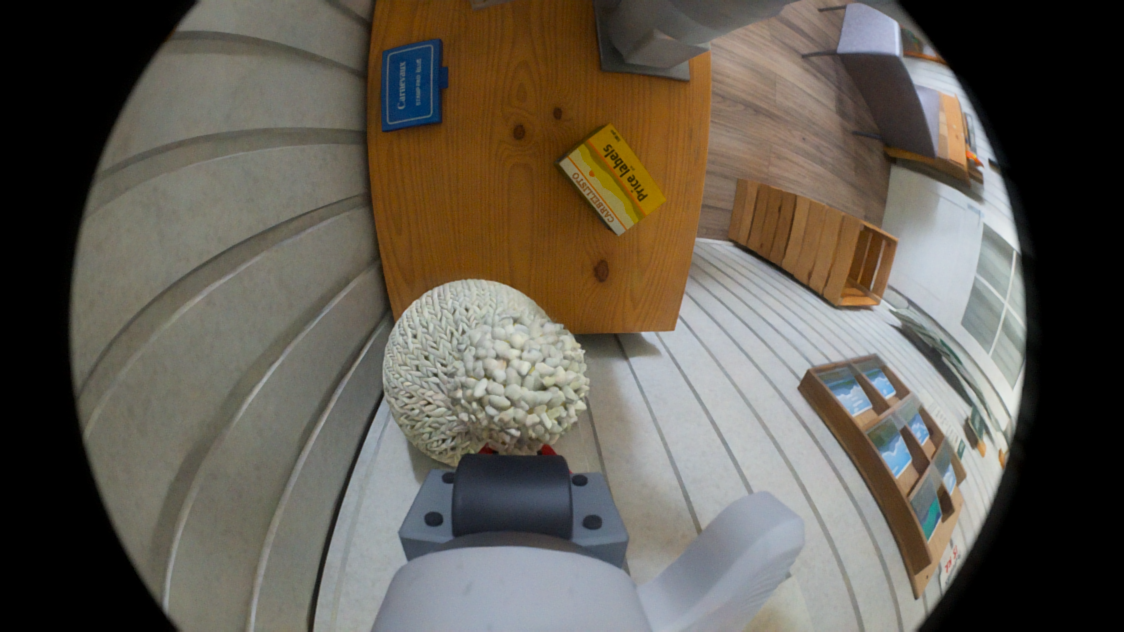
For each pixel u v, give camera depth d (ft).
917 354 1.489
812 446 0.953
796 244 2.770
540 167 1.043
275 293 0.571
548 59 0.809
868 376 1.187
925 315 2.854
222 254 0.374
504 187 1.073
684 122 0.954
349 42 0.575
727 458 1.012
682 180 1.089
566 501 0.248
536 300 1.342
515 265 1.248
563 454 1.053
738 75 2.781
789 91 2.775
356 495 0.809
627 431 1.147
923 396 0.964
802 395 1.254
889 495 0.503
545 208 1.131
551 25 0.725
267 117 0.385
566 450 1.070
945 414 0.711
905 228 3.171
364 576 0.563
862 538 0.470
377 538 0.690
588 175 0.941
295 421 0.623
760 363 1.523
